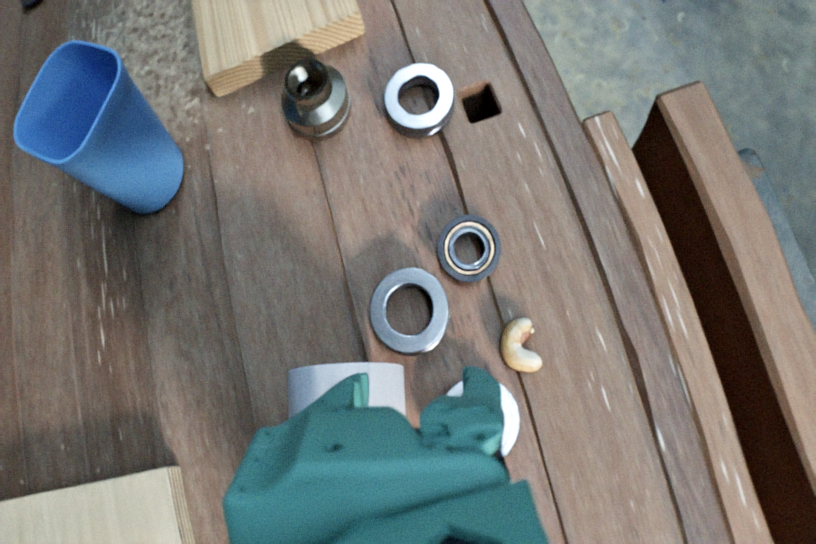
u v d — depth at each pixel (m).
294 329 0.306
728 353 0.291
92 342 0.329
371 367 0.240
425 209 0.312
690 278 0.324
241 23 0.354
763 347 0.252
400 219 0.313
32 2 0.442
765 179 0.286
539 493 0.255
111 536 0.271
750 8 1.236
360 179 0.326
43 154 0.280
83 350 0.329
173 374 0.310
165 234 0.342
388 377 0.244
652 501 0.241
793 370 0.243
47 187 0.376
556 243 0.291
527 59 0.328
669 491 0.242
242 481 0.119
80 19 0.426
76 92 0.300
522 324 0.273
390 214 0.316
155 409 0.308
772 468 0.259
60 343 0.334
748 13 1.233
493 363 0.279
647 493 0.243
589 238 0.290
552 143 0.309
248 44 0.347
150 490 0.275
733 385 0.291
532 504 0.094
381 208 0.318
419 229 0.309
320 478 0.110
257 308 0.314
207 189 0.345
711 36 1.235
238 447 0.292
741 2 1.246
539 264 0.290
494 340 0.283
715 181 0.282
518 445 0.264
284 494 0.111
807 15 1.196
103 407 0.315
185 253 0.335
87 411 0.316
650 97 1.221
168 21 0.400
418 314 0.295
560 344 0.275
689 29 1.253
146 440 0.303
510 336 0.272
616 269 0.280
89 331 0.332
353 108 0.342
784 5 1.218
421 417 0.127
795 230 1.052
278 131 0.347
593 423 0.259
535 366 0.267
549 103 0.317
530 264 0.291
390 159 0.326
